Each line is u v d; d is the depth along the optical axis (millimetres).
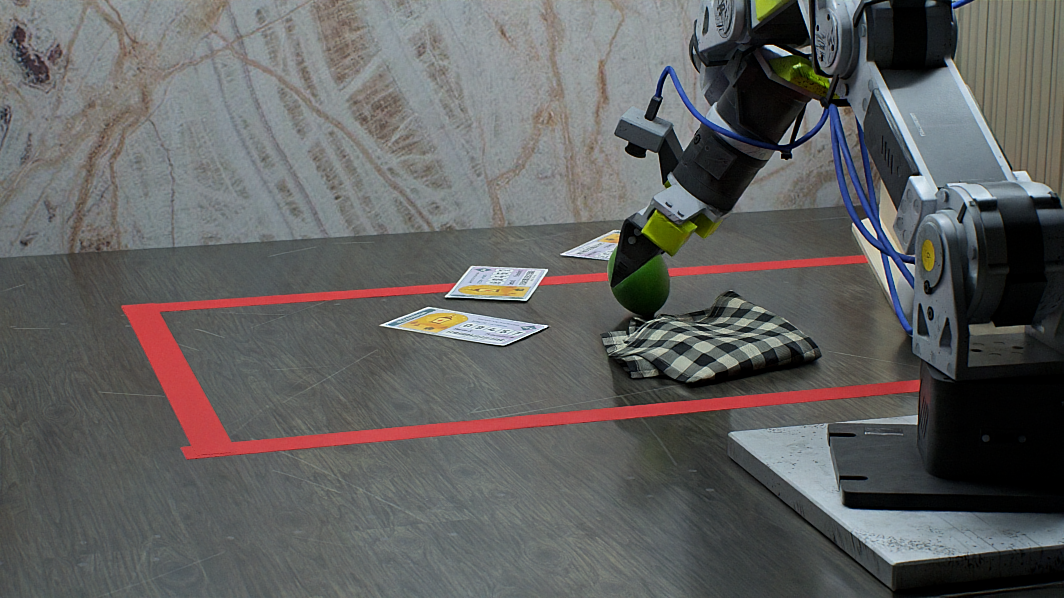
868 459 1306
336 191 1971
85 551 1227
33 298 1765
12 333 1664
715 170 1642
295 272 1852
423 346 1634
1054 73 1698
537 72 1998
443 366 1583
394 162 1980
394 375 1561
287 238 1968
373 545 1238
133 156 1912
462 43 1972
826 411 1483
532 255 1914
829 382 1548
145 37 1891
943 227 1261
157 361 1591
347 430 1439
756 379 1554
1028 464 1266
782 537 1252
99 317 1710
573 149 2025
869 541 1200
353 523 1272
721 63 1660
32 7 1859
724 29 1597
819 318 1715
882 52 1383
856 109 1403
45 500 1307
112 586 1178
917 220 1299
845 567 1208
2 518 1278
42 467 1365
